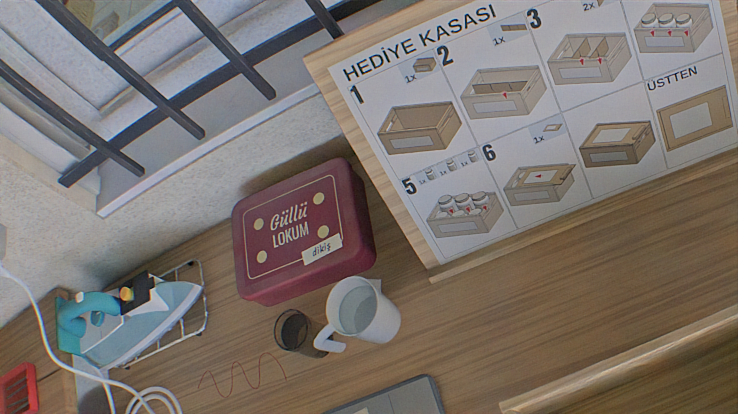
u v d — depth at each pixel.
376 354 0.809
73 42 0.618
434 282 0.819
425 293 0.827
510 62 0.678
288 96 0.755
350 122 0.672
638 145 0.785
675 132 0.786
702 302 0.776
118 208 0.776
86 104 0.700
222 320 0.857
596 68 0.707
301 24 0.673
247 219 0.833
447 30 0.637
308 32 0.689
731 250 0.791
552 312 0.797
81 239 0.783
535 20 0.654
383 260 0.850
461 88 0.682
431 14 0.622
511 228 0.816
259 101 0.761
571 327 0.787
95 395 1.295
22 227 0.682
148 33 0.685
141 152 0.774
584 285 0.802
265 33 0.767
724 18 0.703
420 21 0.623
